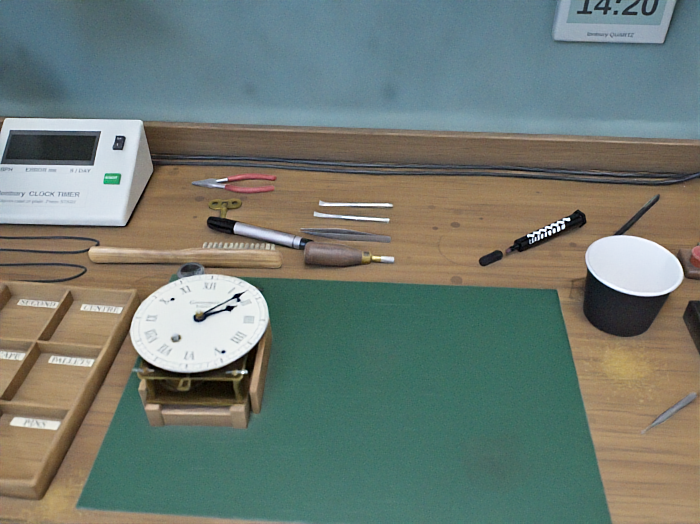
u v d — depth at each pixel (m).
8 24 0.939
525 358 0.708
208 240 0.871
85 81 0.986
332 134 0.986
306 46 0.923
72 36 0.943
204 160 1.021
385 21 0.891
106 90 0.993
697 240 0.860
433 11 0.877
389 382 0.686
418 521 0.570
